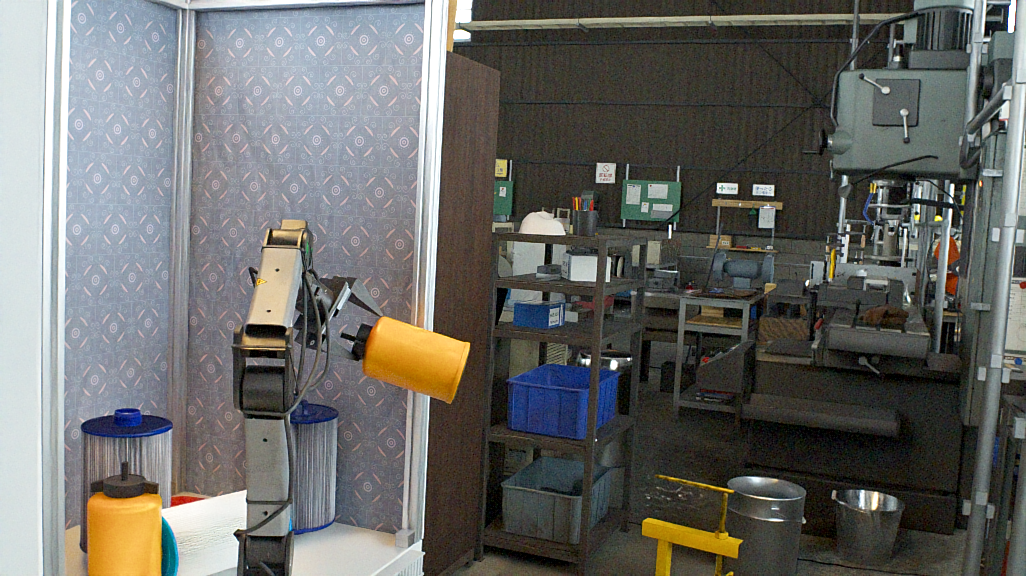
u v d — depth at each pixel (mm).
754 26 13775
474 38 15483
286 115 1833
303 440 1701
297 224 1550
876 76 4484
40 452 908
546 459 4274
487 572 3667
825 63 13420
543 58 15070
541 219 3685
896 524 3918
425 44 1683
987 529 3672
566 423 3702
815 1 13431
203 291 1933
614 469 5244
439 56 1684
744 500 3642
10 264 901
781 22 12483
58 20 892
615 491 4829
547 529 3762
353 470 1829
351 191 1791
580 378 4186
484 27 14122
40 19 868
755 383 4719
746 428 6437
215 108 1893
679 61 14217
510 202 15317
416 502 1750
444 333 3286
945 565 3959
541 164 15171
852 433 4553
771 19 12247
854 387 4537
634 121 14552
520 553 3889
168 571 1464
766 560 3619
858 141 4535
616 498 4711
